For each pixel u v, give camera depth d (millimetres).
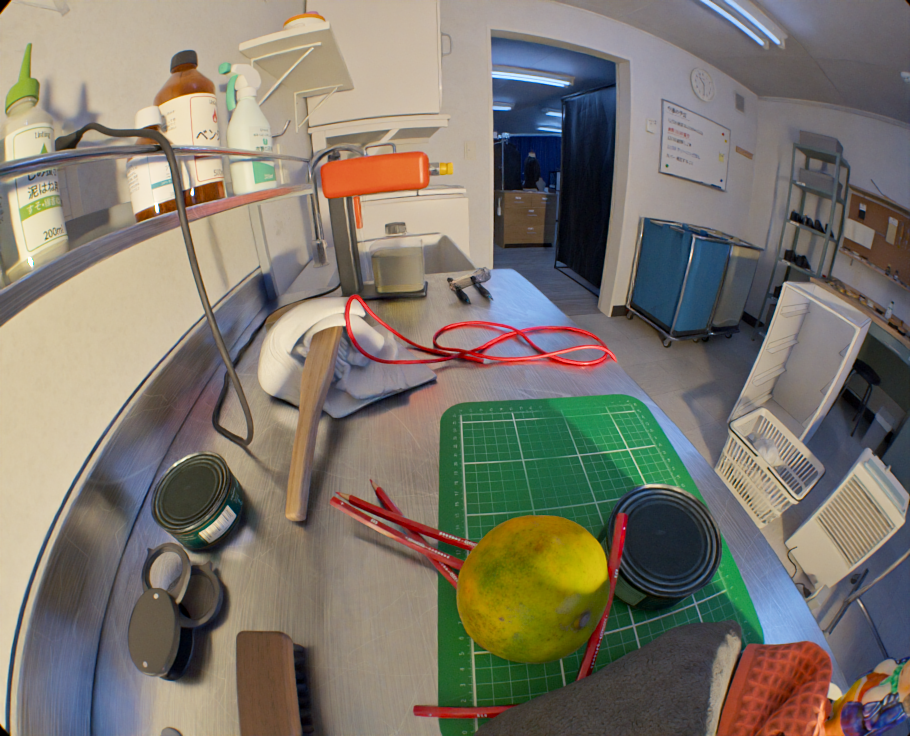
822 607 474
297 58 496
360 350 345
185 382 319
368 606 167
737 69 1195
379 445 287
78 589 87
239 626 139
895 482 357
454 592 174
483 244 2045
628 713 63
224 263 472
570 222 3153
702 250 1637
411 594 175
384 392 333
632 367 1922
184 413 309
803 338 1230
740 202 2117
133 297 245
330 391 348
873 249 938
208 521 178
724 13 575
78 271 74
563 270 3620
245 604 154
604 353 402
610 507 219
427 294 593
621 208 2076
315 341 339
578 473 249
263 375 328
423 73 916
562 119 2696
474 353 394
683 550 152
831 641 334
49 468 109
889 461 724
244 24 333
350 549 201
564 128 2732
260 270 585
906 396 765
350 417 319
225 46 307
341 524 218
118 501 170
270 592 165
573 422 300
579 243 3047
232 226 495
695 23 870
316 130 947
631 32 1246
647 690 70
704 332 2102
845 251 1198
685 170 1899
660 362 1962
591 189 2617
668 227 1795
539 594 107
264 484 244
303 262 987
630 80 1478
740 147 1782
